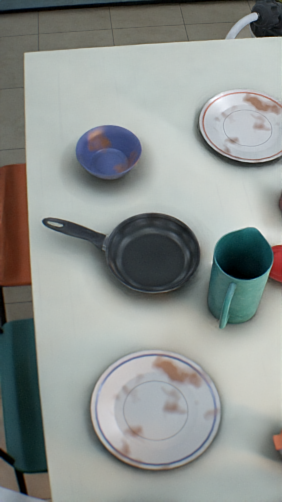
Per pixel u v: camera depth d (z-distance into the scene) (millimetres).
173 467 1257
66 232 1525
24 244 1876
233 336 1459
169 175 1723
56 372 1357
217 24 3287
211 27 3268
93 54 1974
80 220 1607
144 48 2012
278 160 1793
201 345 1437
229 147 1791
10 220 1921
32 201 1625
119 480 1227
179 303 1497
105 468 1239
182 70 1969
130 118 1831
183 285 1528
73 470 1228
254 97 1910
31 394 1600
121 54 1986
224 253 1452
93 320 1445
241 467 1272
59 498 1187
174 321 1467
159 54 2002
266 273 1352
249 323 1484
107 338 1422
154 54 2000
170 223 1601
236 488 1242
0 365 1638
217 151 1790
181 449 1272
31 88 1862
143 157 1751
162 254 1567
